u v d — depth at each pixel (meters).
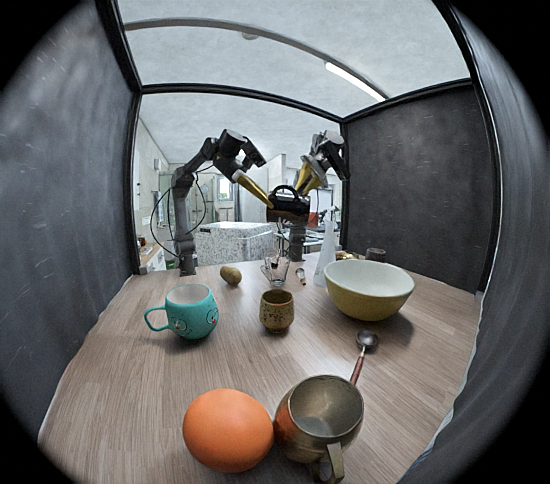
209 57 0.801
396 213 0.762
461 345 0.201
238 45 0.710
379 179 0.826
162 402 0.178
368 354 0.282
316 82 1.134
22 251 0.106
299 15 0.428
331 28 0.491
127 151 0.555
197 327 0.310
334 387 0.160
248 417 0.105
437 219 0.542
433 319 0.329
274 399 0.211
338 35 0.538
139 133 1.565
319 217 3.247
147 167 2.096
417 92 0.422
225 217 4.679
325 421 0.159
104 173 0.416
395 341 0.298
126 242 0.646
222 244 1.718
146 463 0.071
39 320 0.123
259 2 0.342
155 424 0.136
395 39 0.394
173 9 0.288
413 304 0.425
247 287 0.622
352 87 1.099
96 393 0.140
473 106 0.218
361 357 0.255
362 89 1.088
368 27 0.391
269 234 2.058
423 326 0.316
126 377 0.202
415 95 0.436
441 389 0.136
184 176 0.599
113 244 0.515
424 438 0.074
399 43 0.411
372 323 0.379
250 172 4.226
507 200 0.162
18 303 0.081
